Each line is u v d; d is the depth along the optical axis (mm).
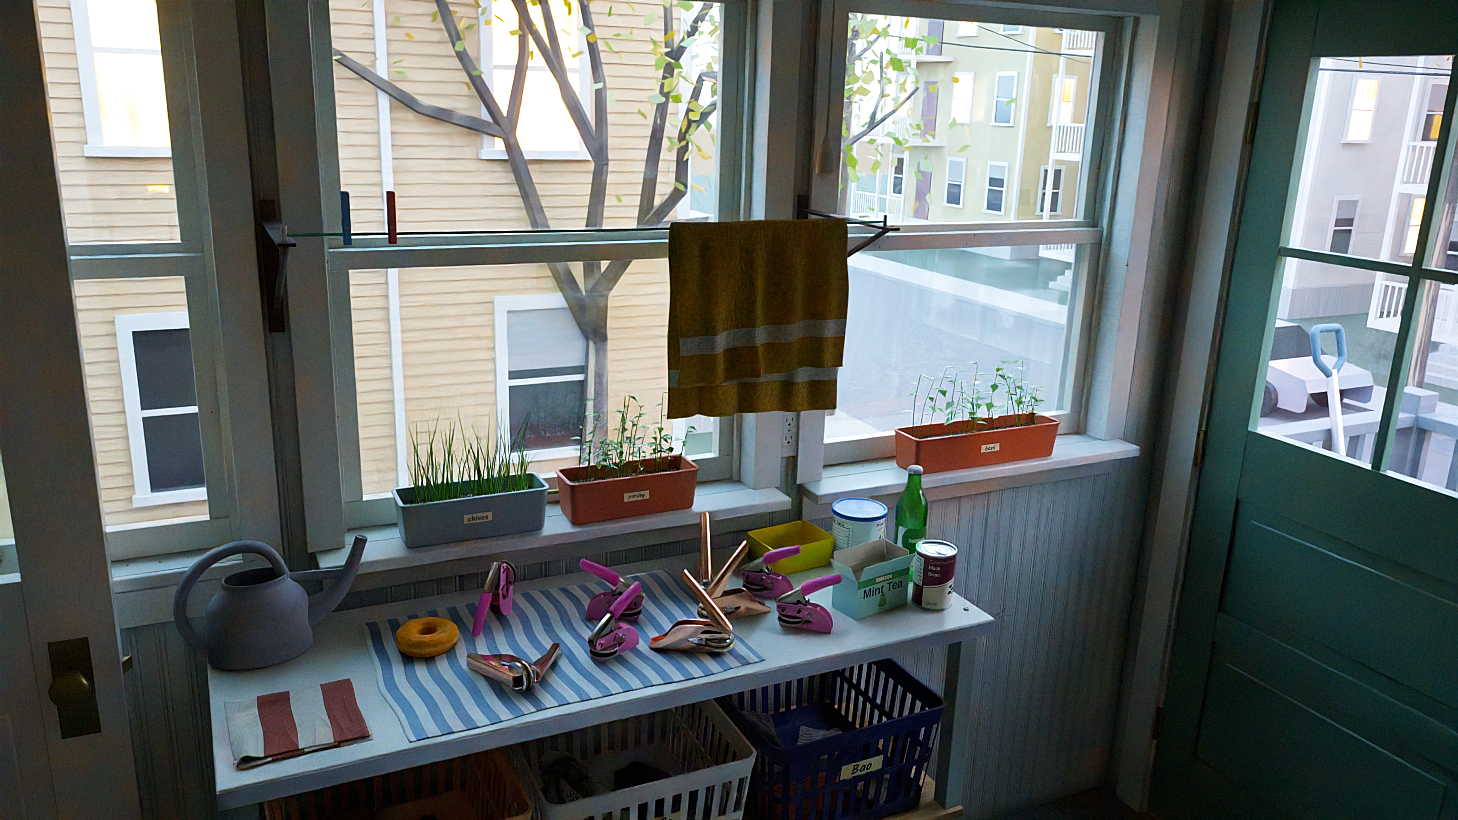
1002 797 2866
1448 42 2055
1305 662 2450
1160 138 2496
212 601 1724
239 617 1708
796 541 2270
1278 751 2542
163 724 1859
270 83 1677
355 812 1894
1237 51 2436
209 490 1856
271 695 1646
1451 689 2168
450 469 1923
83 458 1556
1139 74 2470
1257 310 2476
